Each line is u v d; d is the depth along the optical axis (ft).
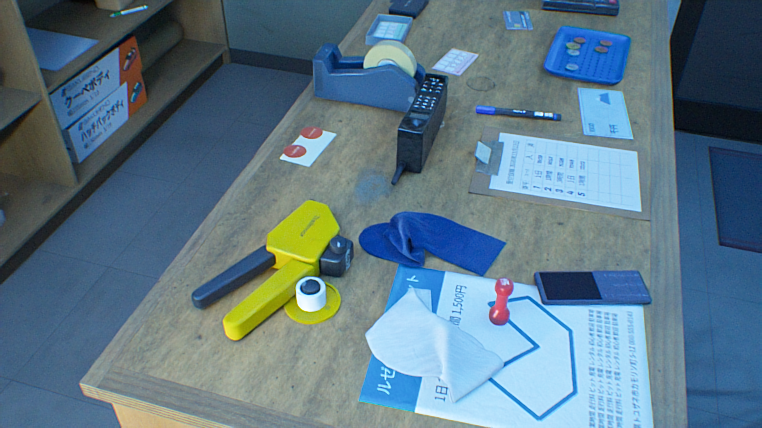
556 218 3.103
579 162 3.416
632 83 4.053
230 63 10.521
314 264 2.733
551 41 4.465
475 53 4.326
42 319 6.571
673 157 3.477
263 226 3.043
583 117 3.754
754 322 6.626
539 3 4.927
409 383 2.408
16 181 7.689
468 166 3.402
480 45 4.411
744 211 7.886
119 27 8.006
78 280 6.970
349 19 9.515
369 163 3.413
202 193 8.073
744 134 8.978
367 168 3.381
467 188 3.266
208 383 2.402
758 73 8.486
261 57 10.324
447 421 2.295
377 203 3.173
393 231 2.978
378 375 2.433
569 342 2.555
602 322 2.631
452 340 2.457
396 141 3.564
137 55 8.592
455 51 4.340
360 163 3.413
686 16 8.284
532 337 2.571
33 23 8.066
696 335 6.495
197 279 2.789
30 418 5.742
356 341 2.552
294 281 2.655
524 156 3.451
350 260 2.836
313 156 3.450
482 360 2.415
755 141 9.003
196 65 9.795
